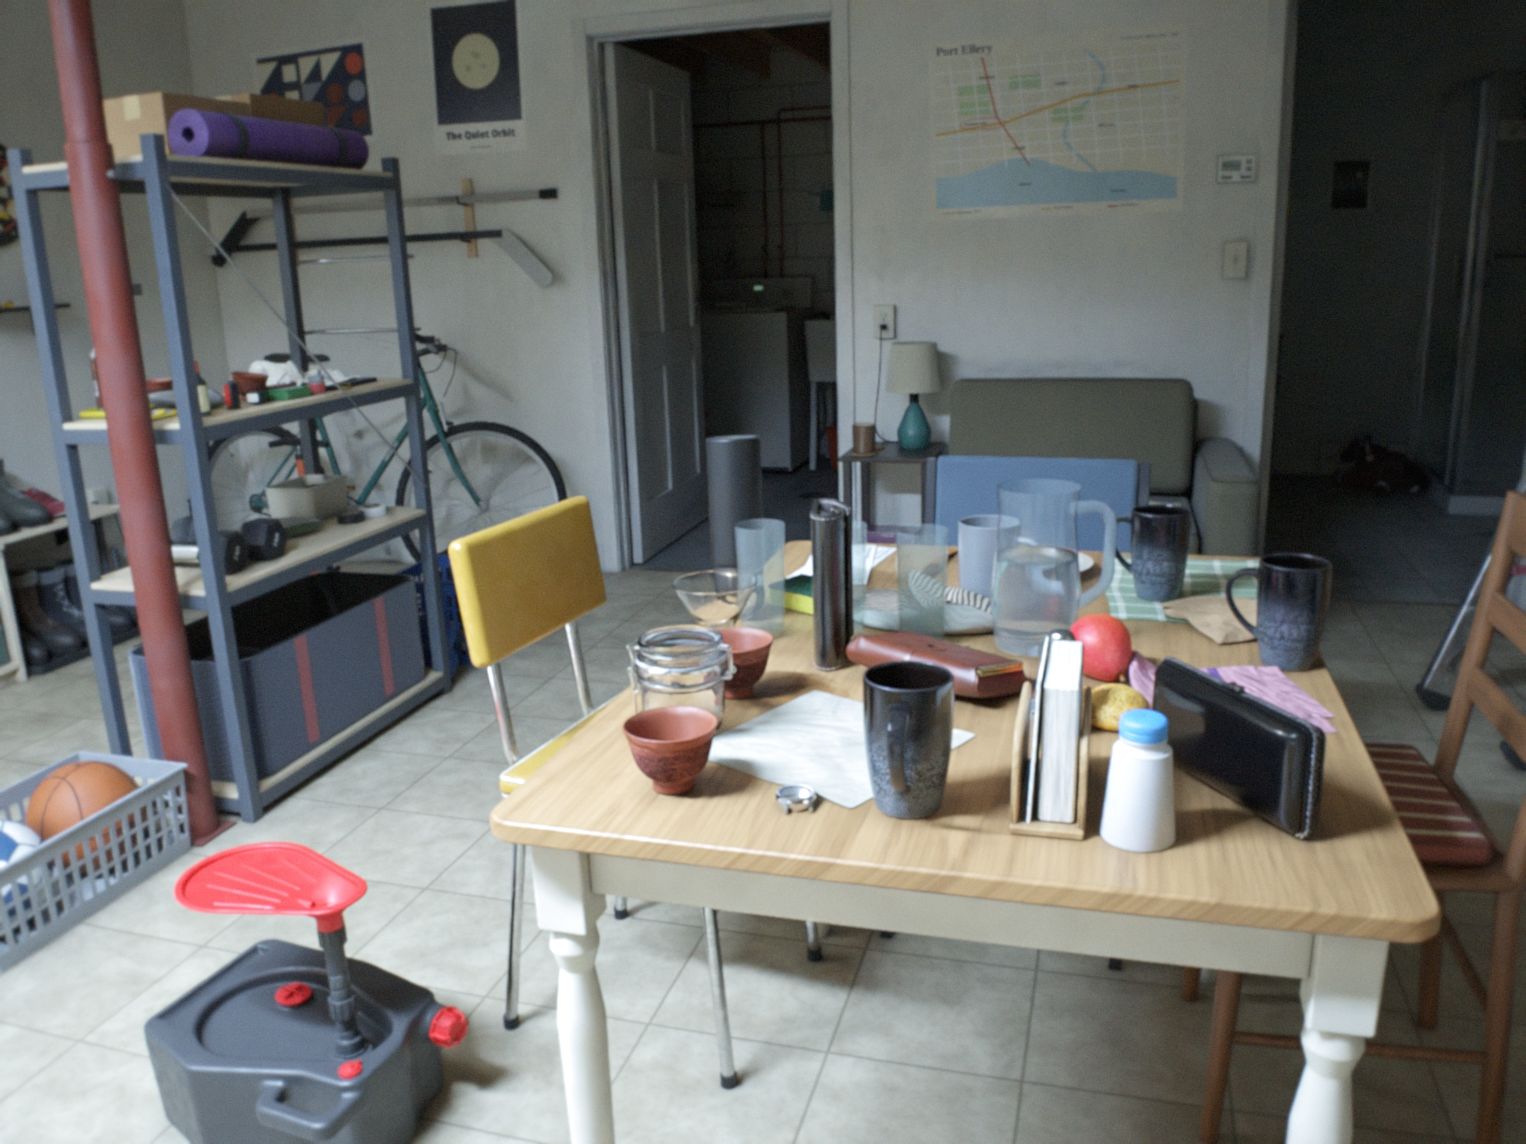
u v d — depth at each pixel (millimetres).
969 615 1534
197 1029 1717
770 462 6809
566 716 3327
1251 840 989
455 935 2249
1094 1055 1846
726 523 1594
